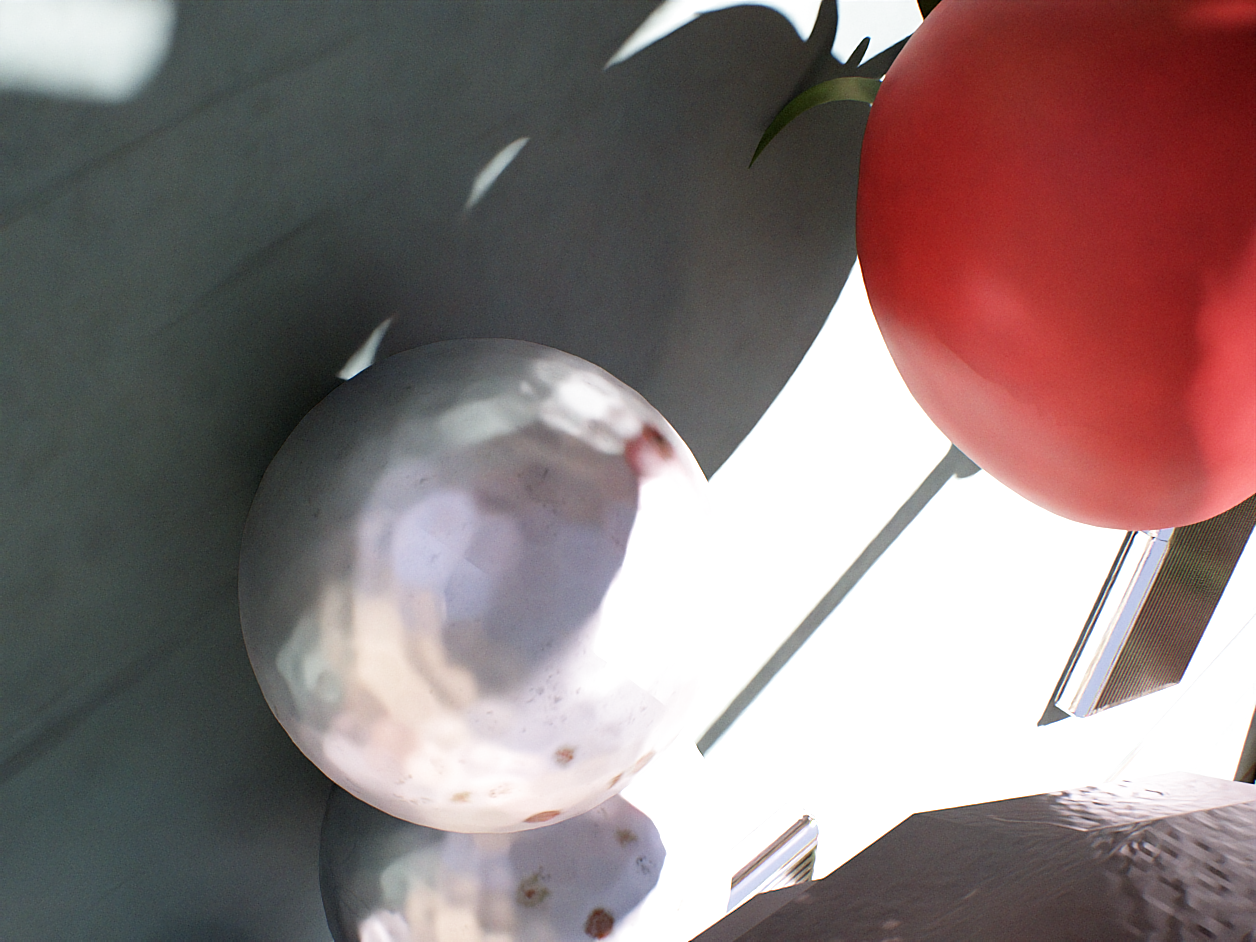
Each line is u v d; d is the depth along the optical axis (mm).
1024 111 160
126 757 169
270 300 155
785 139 198
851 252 219
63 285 139
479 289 174
